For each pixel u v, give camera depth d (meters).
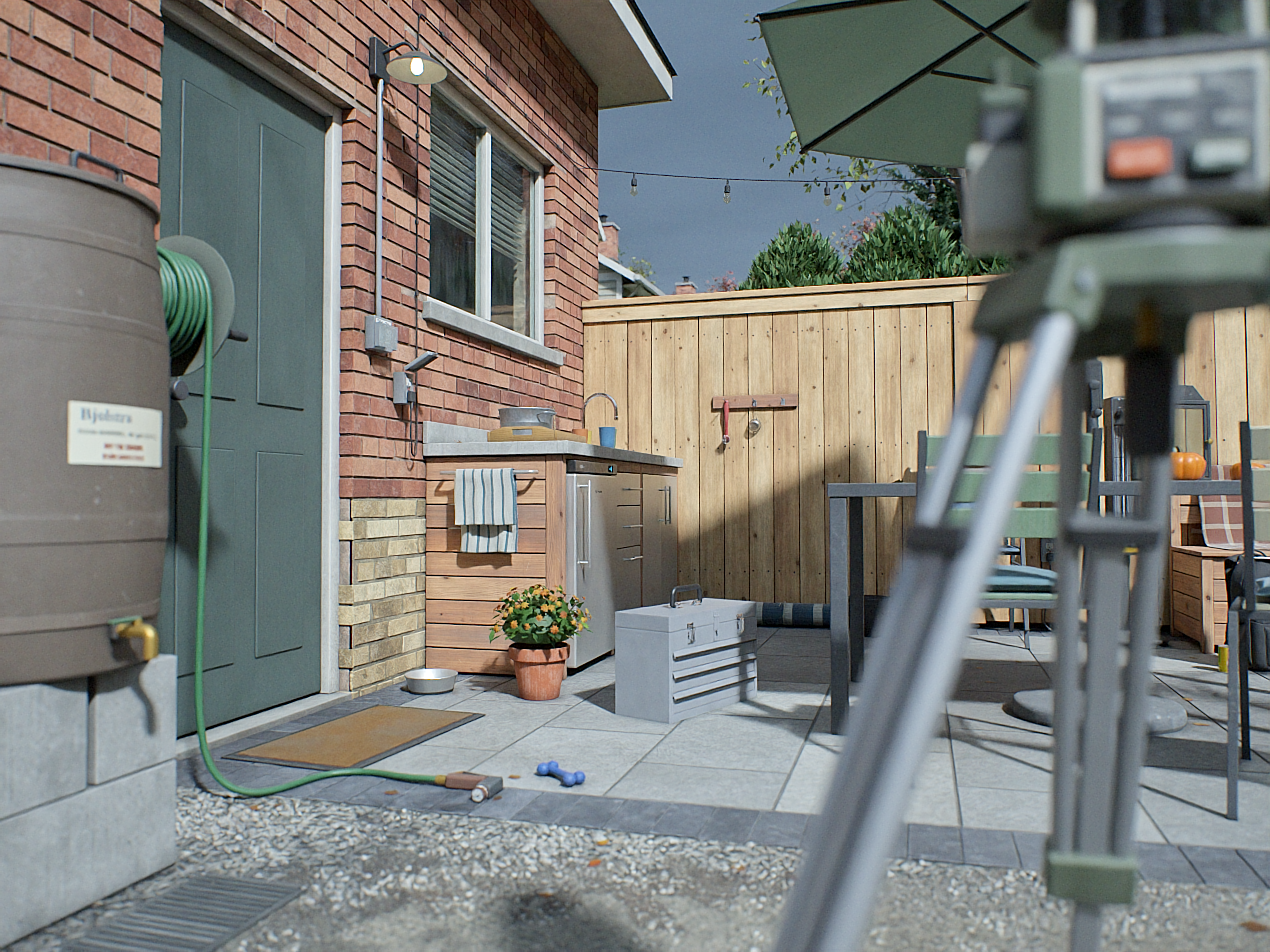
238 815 2.087
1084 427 0.745
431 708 3.169
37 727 1.530
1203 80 0.557
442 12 4.018
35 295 1.522
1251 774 2.360
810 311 5.303
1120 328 0.704
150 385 1.701
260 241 3.011
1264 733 2.765
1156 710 2.829
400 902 1.642
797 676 3.716
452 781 2.282
